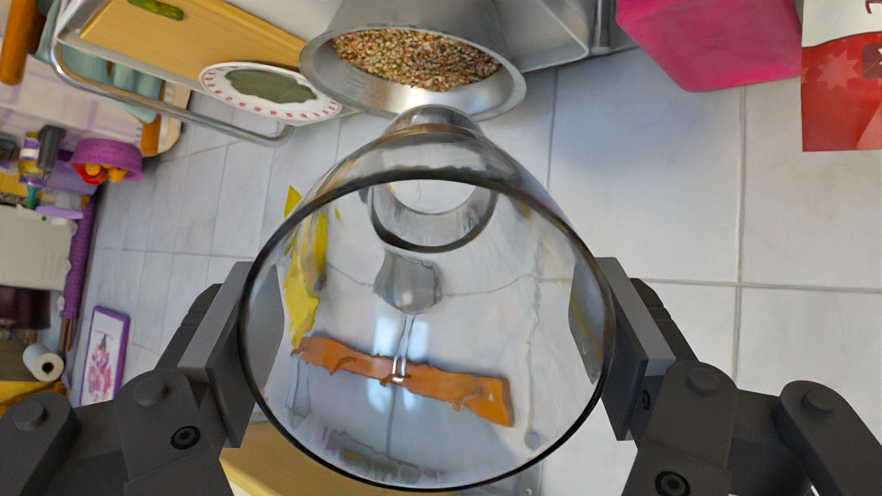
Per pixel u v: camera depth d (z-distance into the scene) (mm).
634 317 99
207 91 779
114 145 1230
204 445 72
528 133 614
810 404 76
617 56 554
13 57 636
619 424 99
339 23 454
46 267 1717
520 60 603
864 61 214
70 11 547
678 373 85
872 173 386
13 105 1030
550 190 582
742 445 79
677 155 496
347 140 845
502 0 501
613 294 106
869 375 366
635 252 508
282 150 973
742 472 81
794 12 331
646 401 89
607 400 106
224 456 617
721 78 428
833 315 390
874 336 369
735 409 78
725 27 351
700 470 63
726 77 424
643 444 67
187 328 102
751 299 433
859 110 216
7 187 1601
